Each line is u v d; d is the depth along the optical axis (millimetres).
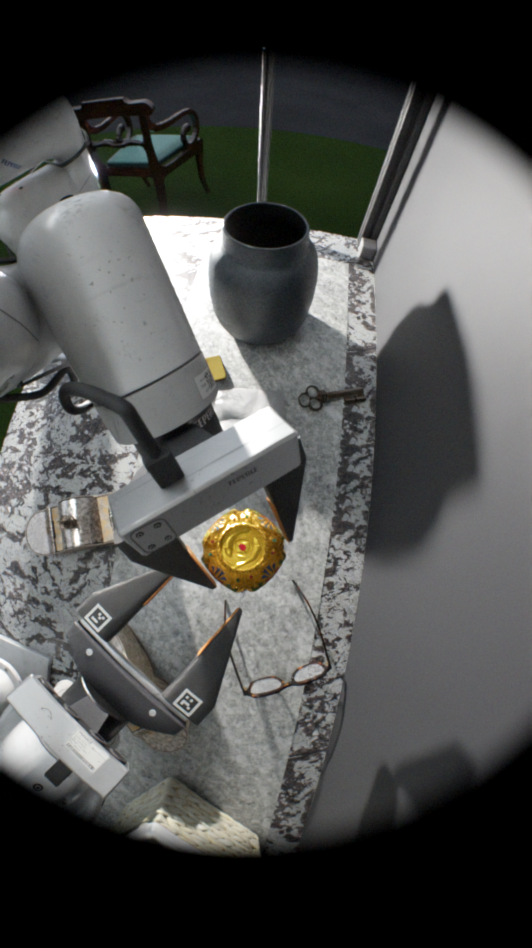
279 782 363
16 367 118
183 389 158
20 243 107
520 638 148
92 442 515
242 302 436
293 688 414
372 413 539
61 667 409
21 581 445
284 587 458
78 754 124
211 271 431
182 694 209
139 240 126
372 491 493
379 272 593
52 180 287
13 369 115
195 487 125
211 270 429
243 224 439
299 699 408
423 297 380
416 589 298
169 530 131
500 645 163
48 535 413
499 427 217
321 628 441
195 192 1860
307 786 361
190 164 1996
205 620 442
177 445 157
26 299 124
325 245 658
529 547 164
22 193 275
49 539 410
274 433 136
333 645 434
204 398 170
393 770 215
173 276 620
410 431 389
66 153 263
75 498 394
